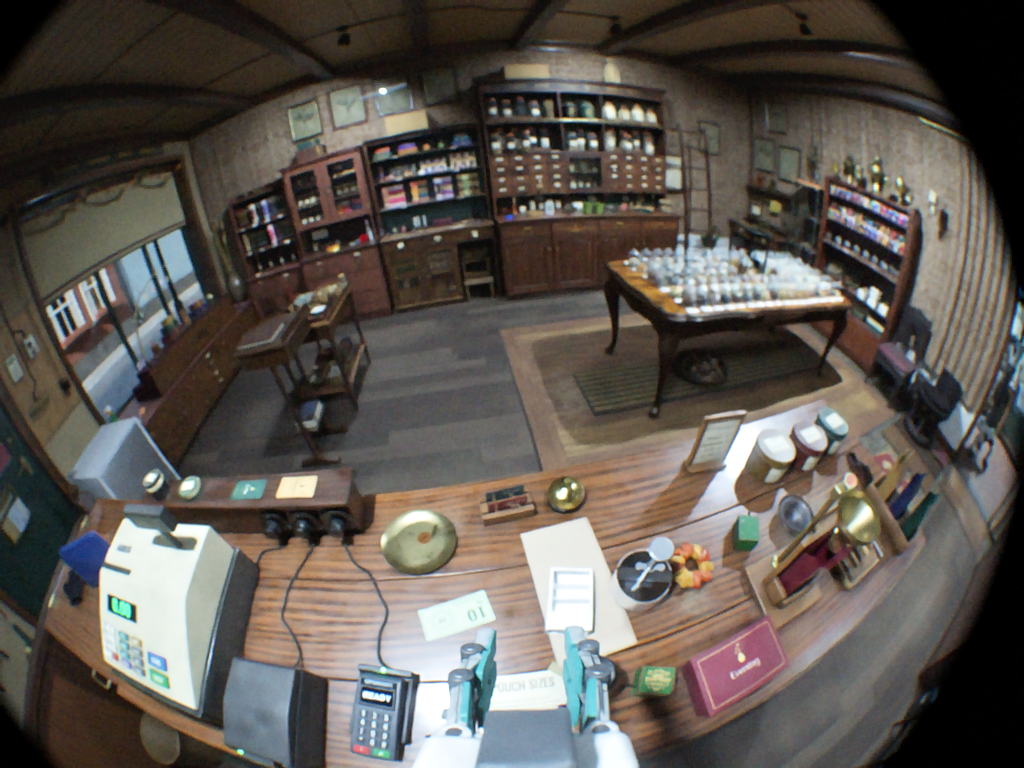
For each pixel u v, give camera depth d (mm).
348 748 366
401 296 3947
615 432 2116
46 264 1194
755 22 908
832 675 563
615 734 86
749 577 488
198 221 3131
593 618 534
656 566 510
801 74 1355
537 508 756
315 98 2723
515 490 747
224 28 887
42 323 1163
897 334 1552
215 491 718
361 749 345
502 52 2611
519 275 3671
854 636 633
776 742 476
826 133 1692
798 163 2344
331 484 713
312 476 733
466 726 112
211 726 345
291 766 270
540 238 3436
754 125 2789
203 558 508
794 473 651
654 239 3456
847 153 1532
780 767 353
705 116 2907
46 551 947
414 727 406
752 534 536
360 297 3797
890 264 1500
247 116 2697
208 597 482
